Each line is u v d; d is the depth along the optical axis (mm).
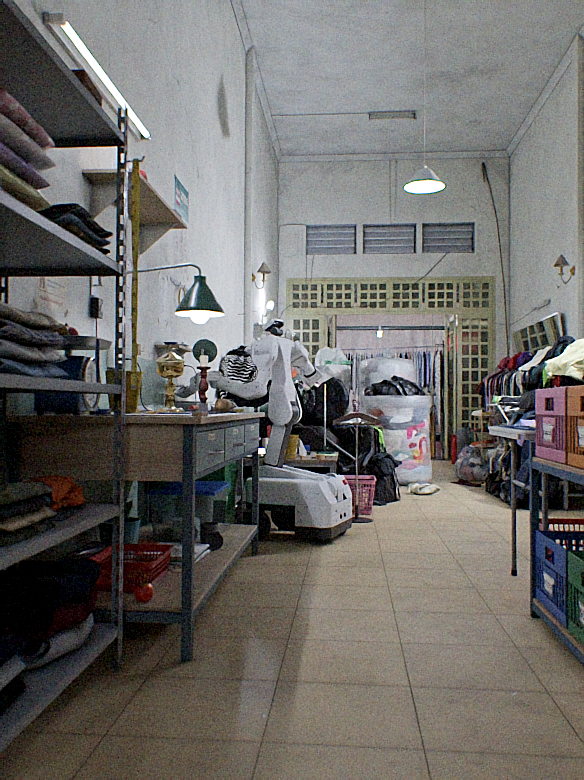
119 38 3654
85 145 2353
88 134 2308
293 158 11577
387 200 11470
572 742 1817
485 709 2009
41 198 1801
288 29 7706
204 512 4278
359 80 8894
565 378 6575
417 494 6927
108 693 2103
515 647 2529
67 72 1849
